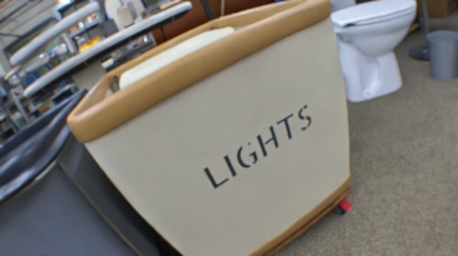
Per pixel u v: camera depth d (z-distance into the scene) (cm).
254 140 49.0
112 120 36.1
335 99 55.4
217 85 42.2
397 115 112.0
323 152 60.2
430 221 60.8
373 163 94.6
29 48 82.4
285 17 42.5
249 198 54.3
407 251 57.6
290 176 58.2
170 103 39.9
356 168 97.0
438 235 55.4
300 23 44.3
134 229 66.3
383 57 122.6
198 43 77.2
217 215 52.0
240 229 57.1
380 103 127.2
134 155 39.9
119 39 115.2
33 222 36.9
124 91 35.9
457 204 59.0
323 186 66.0
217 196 50.1
